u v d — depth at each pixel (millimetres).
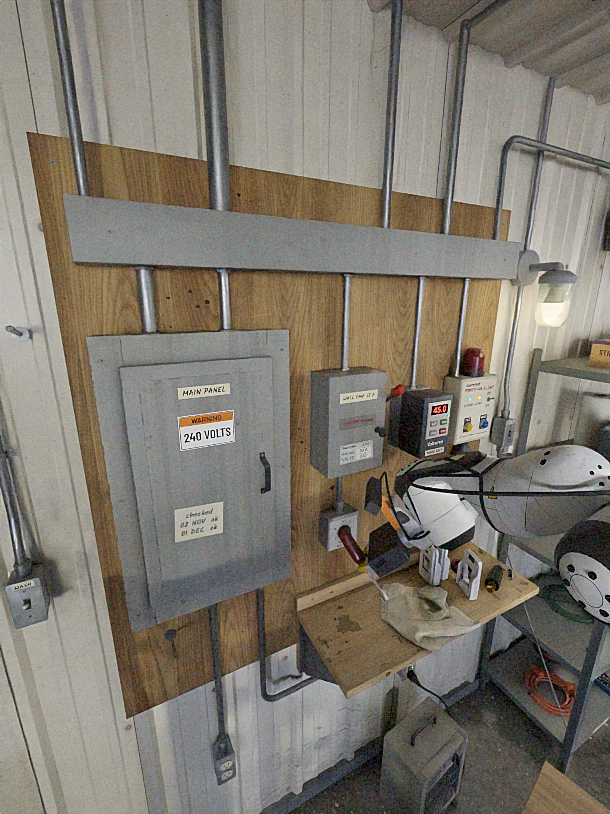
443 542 728
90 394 746
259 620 1061
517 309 1276
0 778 864
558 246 1347
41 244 684
